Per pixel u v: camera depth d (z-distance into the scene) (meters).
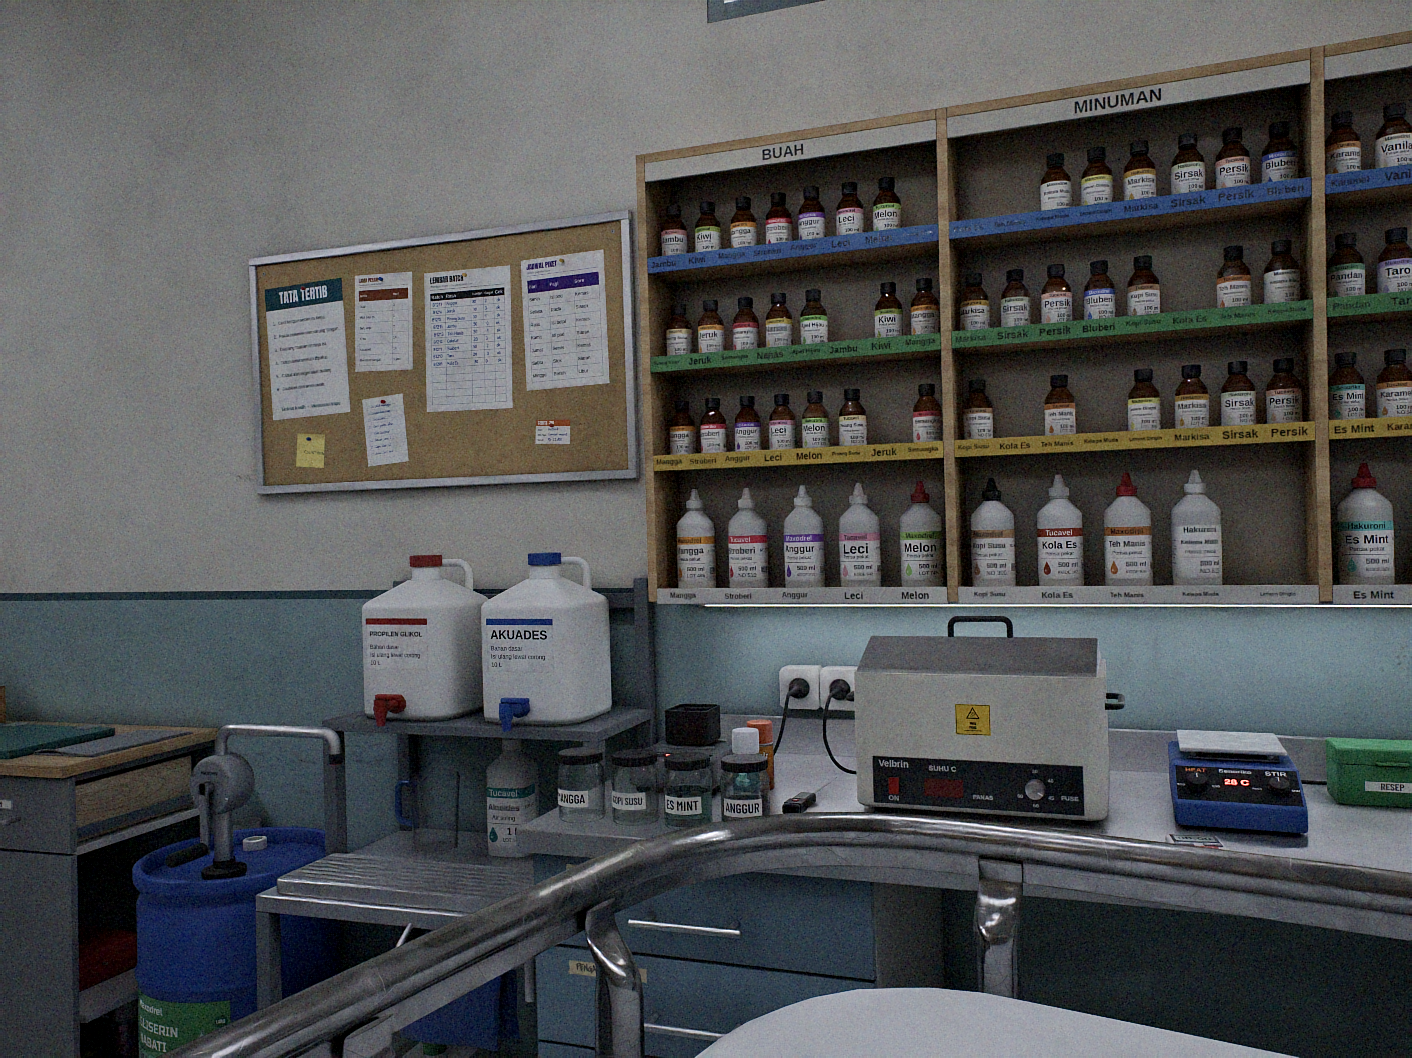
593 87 2.320
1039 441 1.893
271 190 2.603
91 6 2.773
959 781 1.674
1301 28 1.878
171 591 2.727
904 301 2.098
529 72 2.370
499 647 2.130
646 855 0.576
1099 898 1.419
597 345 2.313
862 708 1.725
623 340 2.294
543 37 2.357
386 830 2.527
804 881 1.585
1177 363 1.940
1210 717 1.941
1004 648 1.725
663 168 2.117
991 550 1.944
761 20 2.194
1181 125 1.932
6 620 2.911
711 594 2.099
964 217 2.058
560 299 2.341
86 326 2.802
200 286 2.679
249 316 2.632
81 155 2.795
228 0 2.633
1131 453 1.967
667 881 0.592
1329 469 1.749
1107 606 1.995
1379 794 1.709
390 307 2.484
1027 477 2.028
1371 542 1.754
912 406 2.096
